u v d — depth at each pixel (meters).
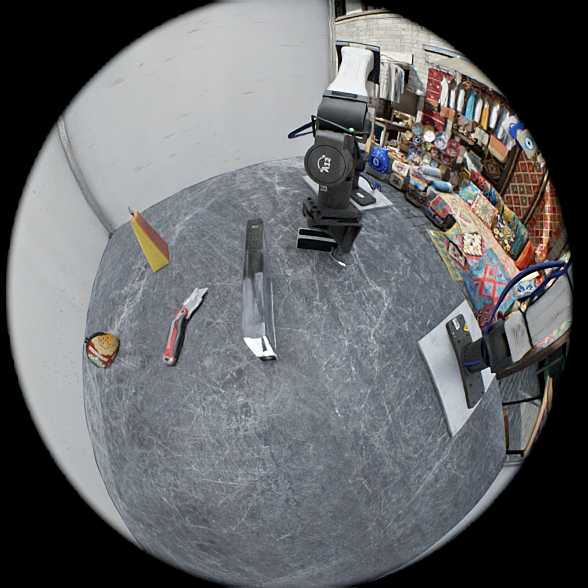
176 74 0.203
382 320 0.314
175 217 0.502
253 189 0.538
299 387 0.267
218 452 0.210
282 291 0.351
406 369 0.266
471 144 1.110
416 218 1.672
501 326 0.129
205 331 0.316
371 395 0.252
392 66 0.772
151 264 0.370
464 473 0.111
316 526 0.131
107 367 0.257
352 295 0.342
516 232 0.887
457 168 1.717
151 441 0.201
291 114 0.502
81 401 0.188
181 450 0.203
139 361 0.281
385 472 0.177
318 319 0.322
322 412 0.246
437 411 0.215
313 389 0.265
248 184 0.558
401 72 0.800
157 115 0.303
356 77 0.140
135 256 0.432
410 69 1.025
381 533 0.092
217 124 0.447
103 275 0.410
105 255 0.463
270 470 0.198
